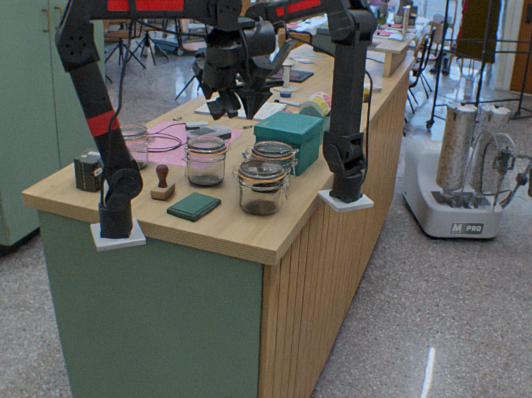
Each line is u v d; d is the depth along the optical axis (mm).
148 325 1241
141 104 5073
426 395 1953
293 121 1380
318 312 1660
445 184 2951
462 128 2801
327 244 1581
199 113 1766
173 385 1299
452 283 2638
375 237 2754
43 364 1976
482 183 2950
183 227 1091
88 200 1175
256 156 1226
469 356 2154
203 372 1245
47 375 1926
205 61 990
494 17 6369
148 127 1626
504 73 6429
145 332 1254
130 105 5034
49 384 1886
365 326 2317
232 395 1245
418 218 3157
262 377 1200
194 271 1130
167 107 5012
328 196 1224
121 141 942
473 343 2229
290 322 1331
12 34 2291
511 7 6087
